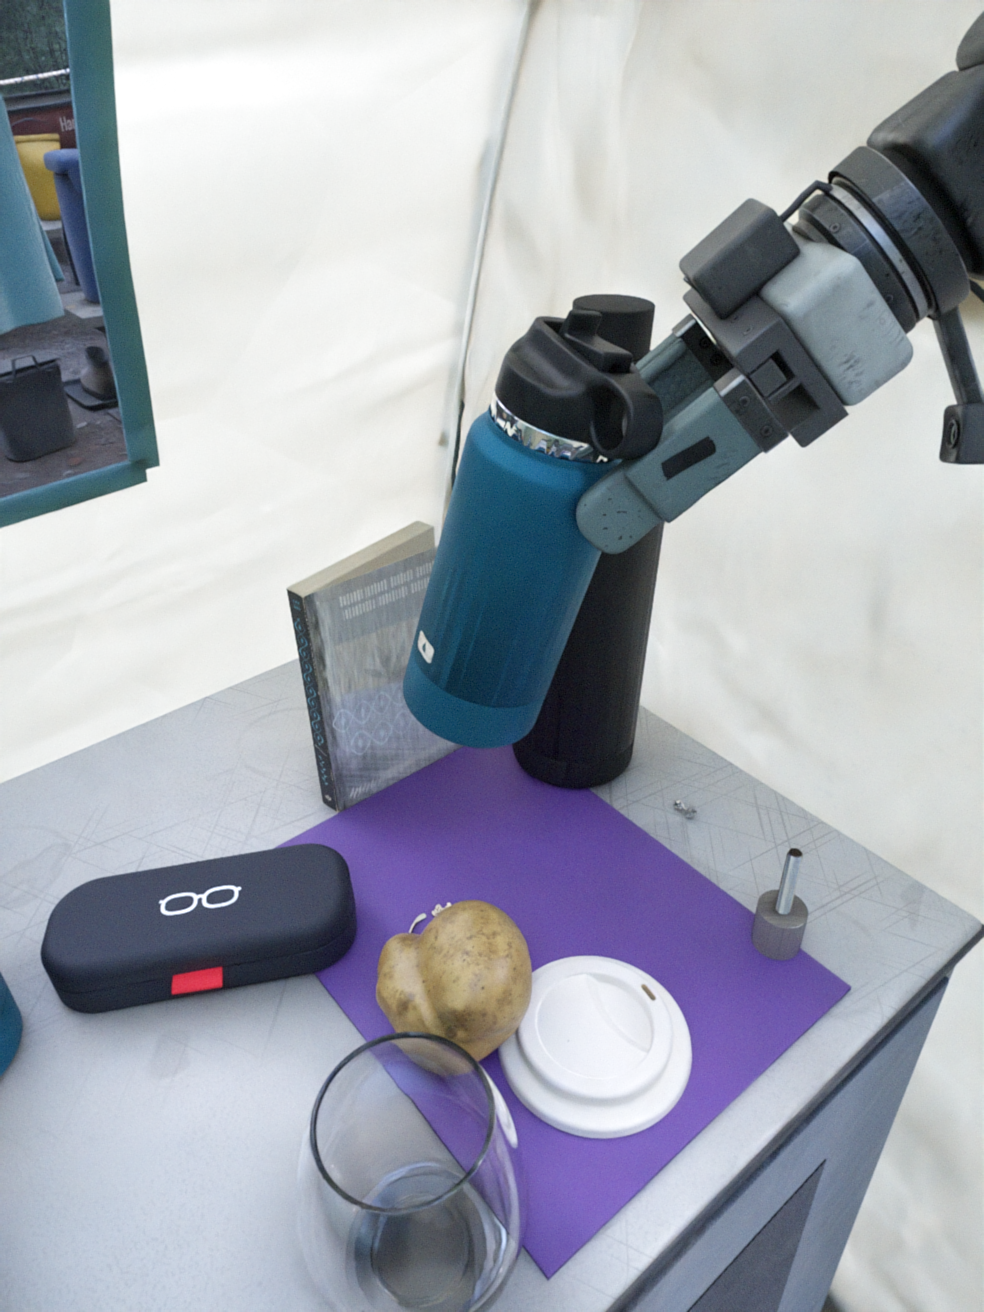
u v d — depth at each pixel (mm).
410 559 554
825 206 347
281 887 509
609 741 599
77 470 666
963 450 380
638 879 557
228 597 847
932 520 575
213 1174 427
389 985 453
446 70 655
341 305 731
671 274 648
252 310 676
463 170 729
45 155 522
